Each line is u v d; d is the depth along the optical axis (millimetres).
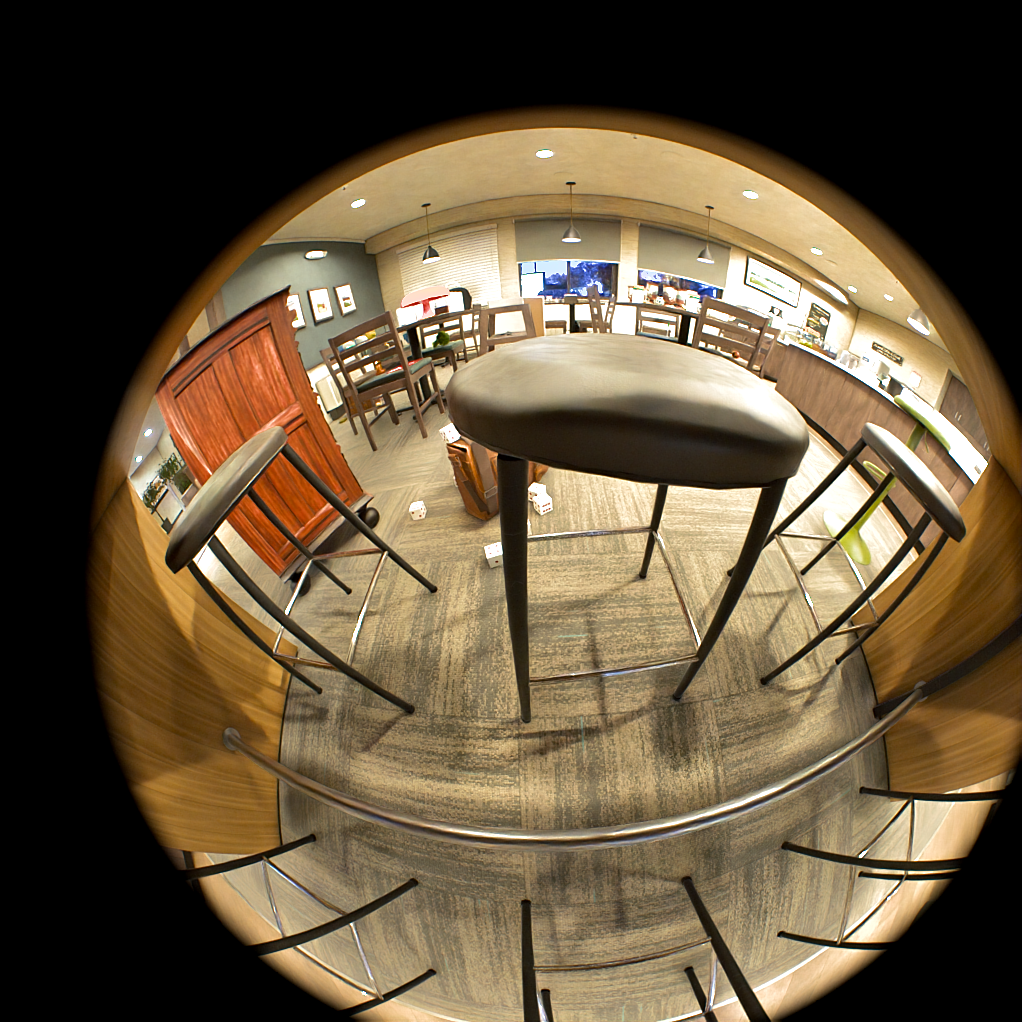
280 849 198
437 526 990
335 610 785
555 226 1596
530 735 601
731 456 114
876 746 447
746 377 157
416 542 948
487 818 481
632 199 1003
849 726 519
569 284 2551
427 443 1410
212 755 198
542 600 807
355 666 678
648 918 311
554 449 131
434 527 988
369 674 667
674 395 116
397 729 588
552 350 163
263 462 214
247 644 451
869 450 1254
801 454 130
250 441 214
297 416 494
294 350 339
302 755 492
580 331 2633
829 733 524
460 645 729
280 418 441
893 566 277
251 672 448
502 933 285
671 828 302
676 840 438
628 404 114
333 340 726
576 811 498
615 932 291
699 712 617
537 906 346
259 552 568
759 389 138
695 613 776
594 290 1049
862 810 335
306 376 436
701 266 1981
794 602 786
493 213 1192
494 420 133
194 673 225
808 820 389
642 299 1196
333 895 235
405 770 529
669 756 562
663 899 342
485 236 1616
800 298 1853
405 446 1422
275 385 362
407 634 743
